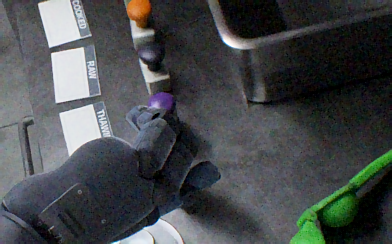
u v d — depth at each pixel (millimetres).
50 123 1327
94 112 1317
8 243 574
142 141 615
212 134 1259
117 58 1370
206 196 1206
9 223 584
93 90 1340
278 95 1252
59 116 1331
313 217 1101
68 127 1312
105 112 1313
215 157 1237
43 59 1399
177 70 1333
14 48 2586
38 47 1415
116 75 1352
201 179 635
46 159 1293
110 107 1321
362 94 1245
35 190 595
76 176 593
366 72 1239
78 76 1361
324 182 1182
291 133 1233
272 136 1237
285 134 1234
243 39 1147
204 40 1354
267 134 1240
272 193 1188
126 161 595
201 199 1205
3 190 2322
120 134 1291
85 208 594
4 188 2325
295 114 1249
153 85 1292
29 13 1459
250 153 1229
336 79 1242
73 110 1327
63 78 1365
